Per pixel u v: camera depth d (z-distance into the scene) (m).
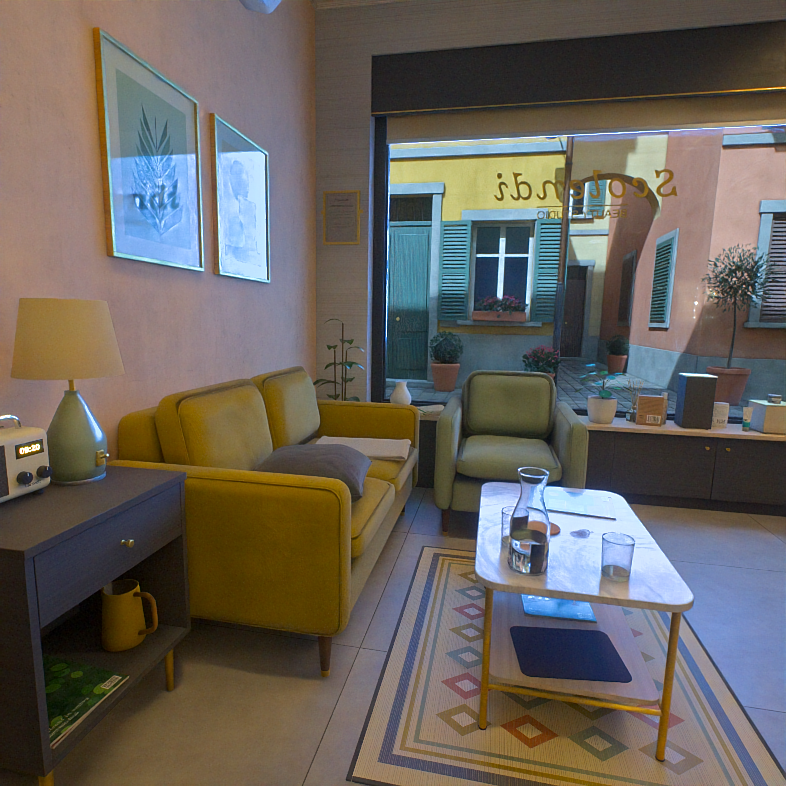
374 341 3.379
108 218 1.500
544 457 2.302
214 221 2.066
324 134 3.129
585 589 1.167
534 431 2.631
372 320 3.361
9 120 1.201
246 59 2.269
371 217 3.212
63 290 1.374
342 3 2.980
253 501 1.369
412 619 1.749
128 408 1.643
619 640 1.424
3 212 1.198
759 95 2.730
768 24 2.610
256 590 1.403
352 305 3.251
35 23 1.254
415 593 1.916
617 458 2.886
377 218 3.257
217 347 2.152
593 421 2.943
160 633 1.367
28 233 1.264
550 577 1.218
